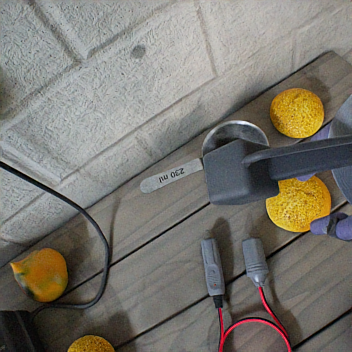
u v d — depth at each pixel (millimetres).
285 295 311
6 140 278
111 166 396
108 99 306
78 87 276
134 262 379
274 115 379
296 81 417
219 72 356
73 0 210
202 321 325
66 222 445
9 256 438
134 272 373
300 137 371
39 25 212
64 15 216
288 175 120
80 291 383
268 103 416
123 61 278
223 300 328
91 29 237
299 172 118
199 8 271
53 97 270
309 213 308
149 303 351
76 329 363
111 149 369
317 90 401
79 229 423
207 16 282
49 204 391
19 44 215
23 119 271
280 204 322
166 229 386
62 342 361
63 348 357
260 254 316
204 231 369
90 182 399
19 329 345
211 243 339
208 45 314
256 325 307
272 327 301
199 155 415
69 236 423
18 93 247
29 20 205
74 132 317
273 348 292
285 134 378
